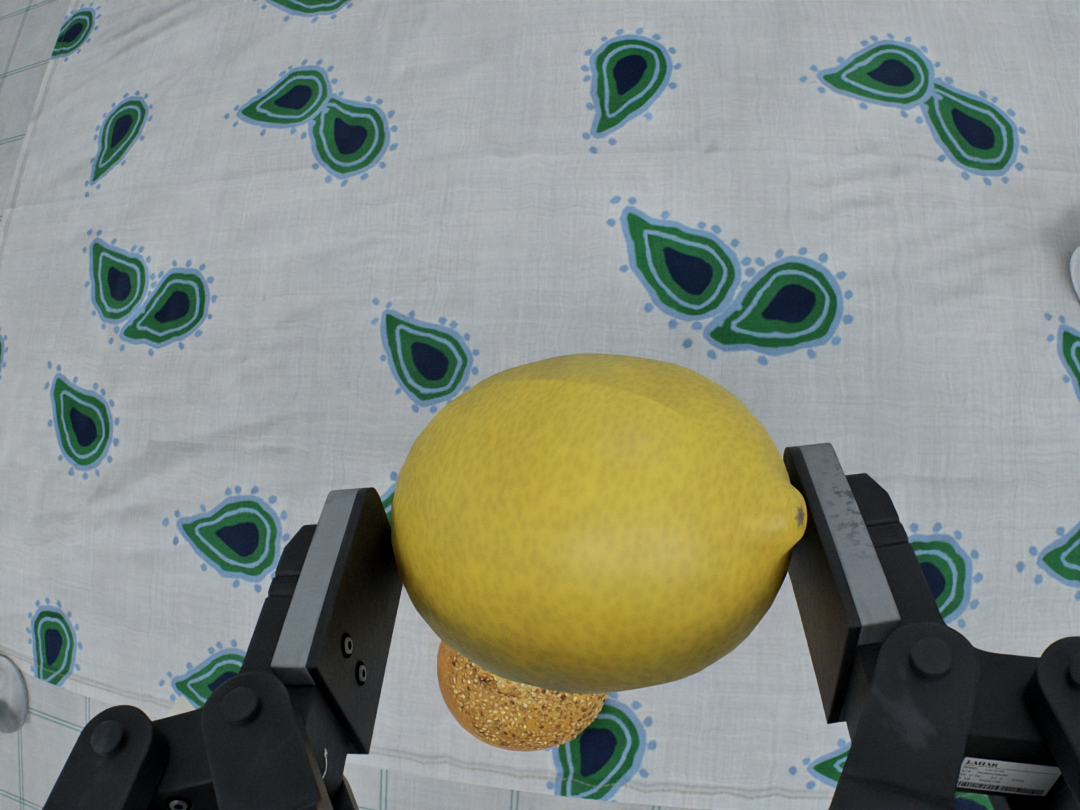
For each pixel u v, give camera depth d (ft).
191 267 1.334
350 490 0.396
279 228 1.305
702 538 0.306
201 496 1.256
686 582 0.306
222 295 1.308
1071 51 1.065
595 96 1.221
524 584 0.321
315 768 0.265
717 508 0.310
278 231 1.304
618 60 1.224
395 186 1.269
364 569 0.374
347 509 0.382
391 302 1.236
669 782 1.034
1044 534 0.976
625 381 0.343
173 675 1.218
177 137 1.396
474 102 1.265
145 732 0.275
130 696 1.231
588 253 1.181
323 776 0.300
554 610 0.318
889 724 0.238
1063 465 0.985
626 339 1.148
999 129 1.076
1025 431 1.005
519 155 1.231
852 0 1.158
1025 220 1.048
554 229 1.198
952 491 1.017
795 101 1.152
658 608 0.307
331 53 1.347
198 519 1.251
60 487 1.329
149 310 1.340
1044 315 1.022
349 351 1.238
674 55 1.205
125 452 1.305
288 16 1.388
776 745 1.012
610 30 1.236
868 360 1.070
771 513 0.315
